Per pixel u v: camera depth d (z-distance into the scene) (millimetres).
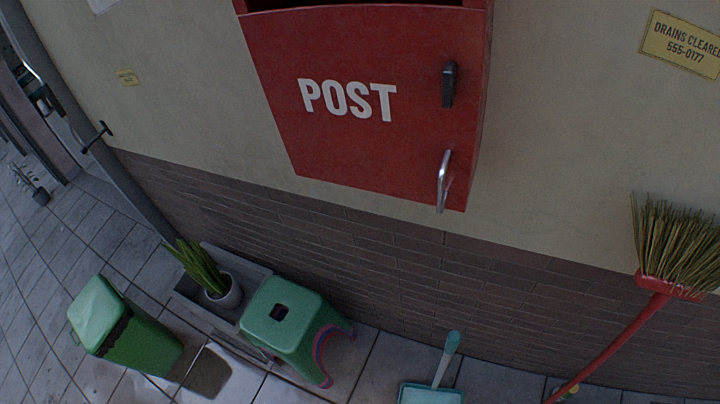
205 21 486
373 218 751
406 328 1290
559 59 325
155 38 562
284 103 403
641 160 358
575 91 343
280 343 989
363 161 430
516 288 736
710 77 227
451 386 1215
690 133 289
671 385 834
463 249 706
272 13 303
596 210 461
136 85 727
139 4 498
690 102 264
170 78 650
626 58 279
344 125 393
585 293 641
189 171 988
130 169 1279
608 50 285
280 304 1134
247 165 801
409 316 1164
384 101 341
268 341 997
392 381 1269
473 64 267
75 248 2062
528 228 565
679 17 209
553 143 415
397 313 1186
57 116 2353
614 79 305
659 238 364
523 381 1167
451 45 262
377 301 1166
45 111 2233
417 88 312
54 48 765
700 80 238
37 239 2231
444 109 318
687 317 530
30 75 2141
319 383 1173
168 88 683
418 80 305
